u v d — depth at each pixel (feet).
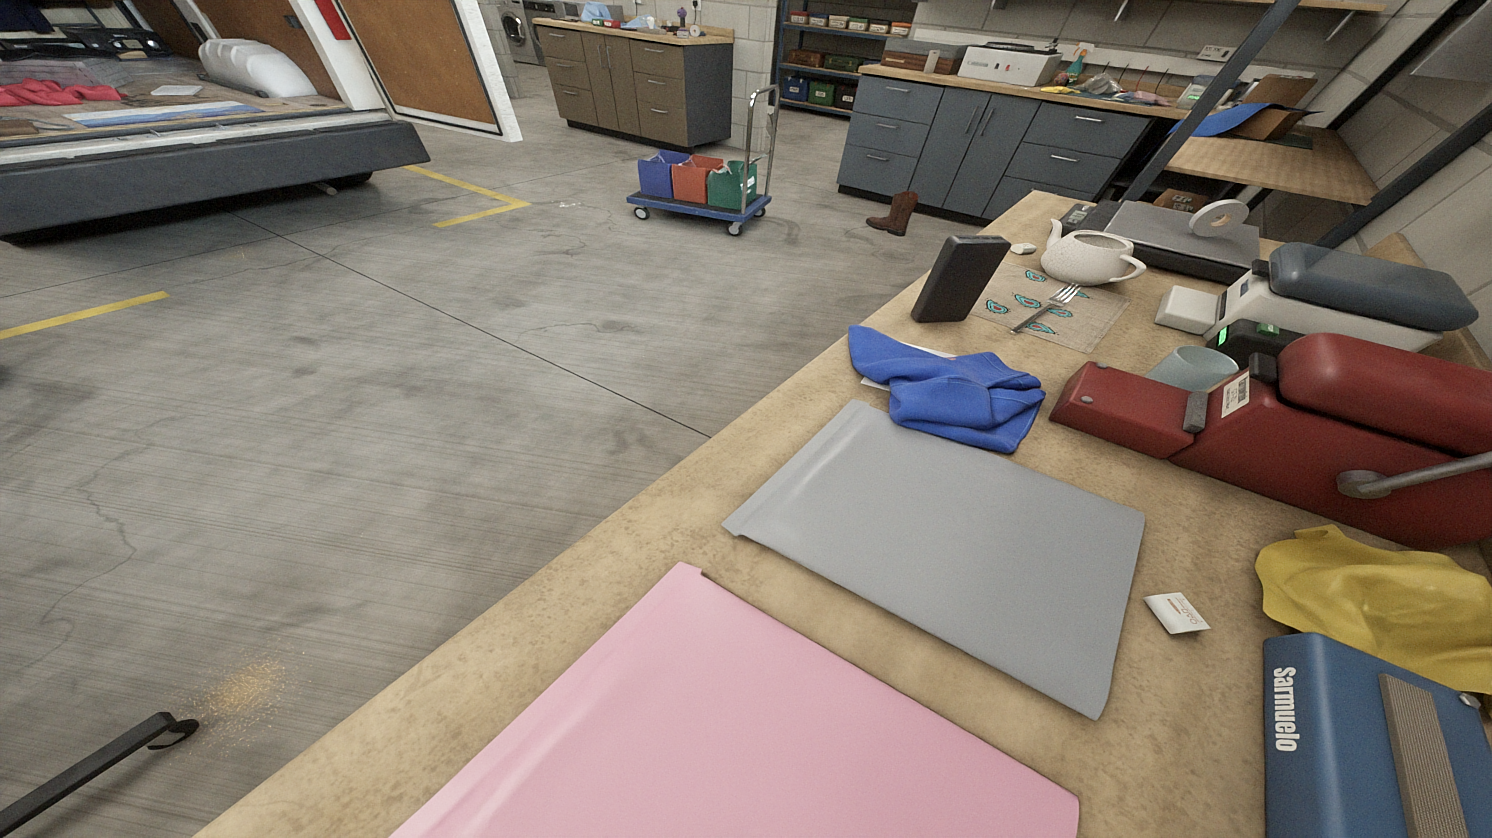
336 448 4.795
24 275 6.745
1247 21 7.740
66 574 3.705
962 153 9.519
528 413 5.337
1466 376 1.229
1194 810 0.926
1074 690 1.035
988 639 1.103
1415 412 1.176
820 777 0.891
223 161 6.651
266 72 7.721
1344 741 0.914
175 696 3.161
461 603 3.732
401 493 4.449
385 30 6.513
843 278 8.282
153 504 4.201
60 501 4.166
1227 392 1.567
